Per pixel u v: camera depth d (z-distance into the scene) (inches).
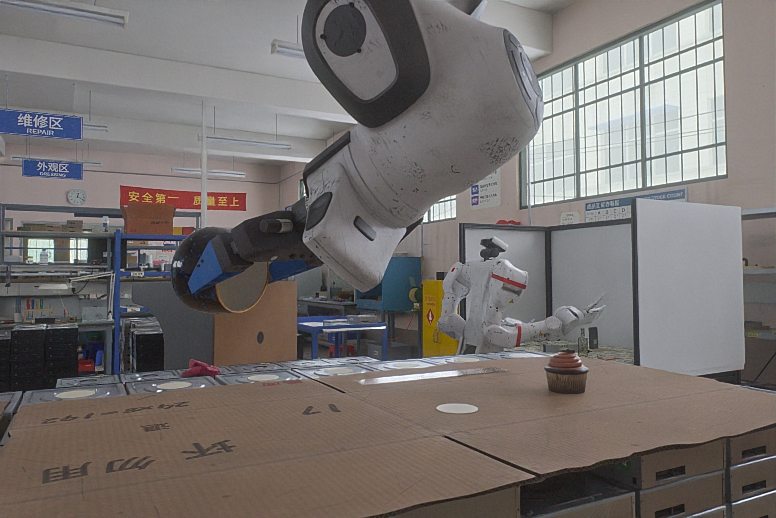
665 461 24.91
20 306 215.61
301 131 358.26
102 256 236.24
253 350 91.59
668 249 101.72
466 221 241.19
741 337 110.84
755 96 137.81
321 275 372.63
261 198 462.18
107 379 60.22
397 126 15.80
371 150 16.40
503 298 104.68
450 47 14.98
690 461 25.66
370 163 16.38
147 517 17.24
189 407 31.58
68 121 225.51
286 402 32.68
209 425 27.89
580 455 22.83
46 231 223.89
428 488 19.53
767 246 134.99
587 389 36.08
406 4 14.94
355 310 338.12
